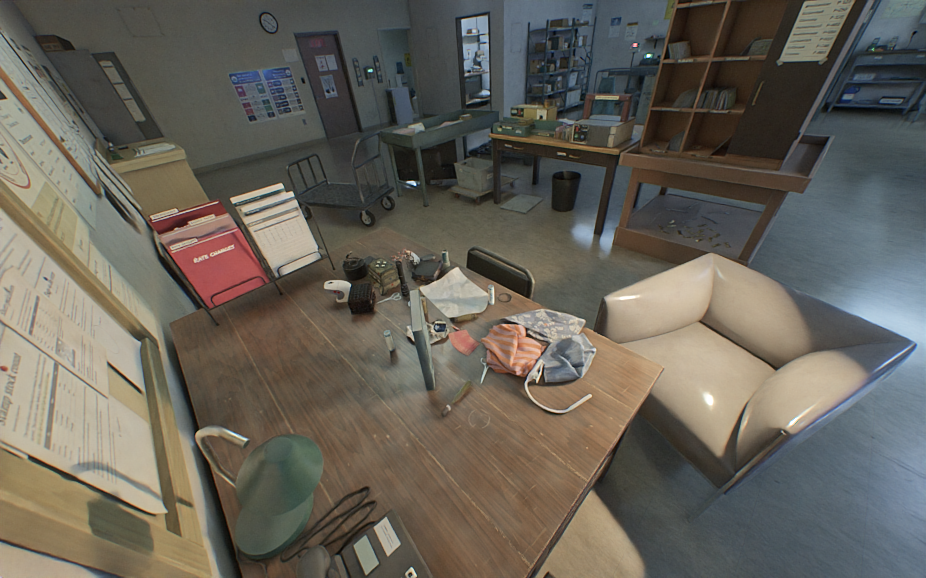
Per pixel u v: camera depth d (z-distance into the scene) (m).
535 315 1.183
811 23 1.745
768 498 1.336
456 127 3.904
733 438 1.103
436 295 1.354
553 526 0.684
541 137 3.184
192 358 1.182
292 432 0.911
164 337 1.319
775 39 1.862
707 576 1.165
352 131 8.336
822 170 3.935
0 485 0.322
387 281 1.400
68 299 0.722
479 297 1.318
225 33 5.946
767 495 1.344
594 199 3.838
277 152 7.274
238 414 0.973
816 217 3.074
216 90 6.171
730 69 2.249
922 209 3.024
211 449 0.557
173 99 5.825
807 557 1.182
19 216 0.734
